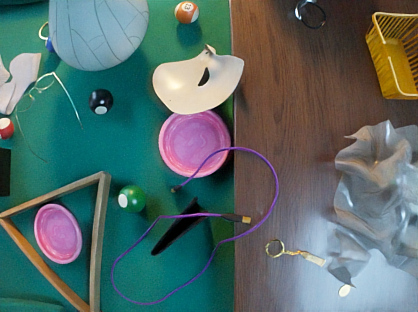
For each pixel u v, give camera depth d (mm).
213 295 472
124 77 521
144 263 480
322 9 461
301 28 460
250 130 437
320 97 444
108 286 473
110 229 487
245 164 431
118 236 485
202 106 454
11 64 525
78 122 511
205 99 466
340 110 441
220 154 490
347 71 450
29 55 528
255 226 410
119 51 418
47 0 552
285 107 442
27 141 507
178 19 507
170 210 492
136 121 510
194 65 513
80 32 350
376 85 448
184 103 470
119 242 484
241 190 426
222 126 480
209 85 483
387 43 456
